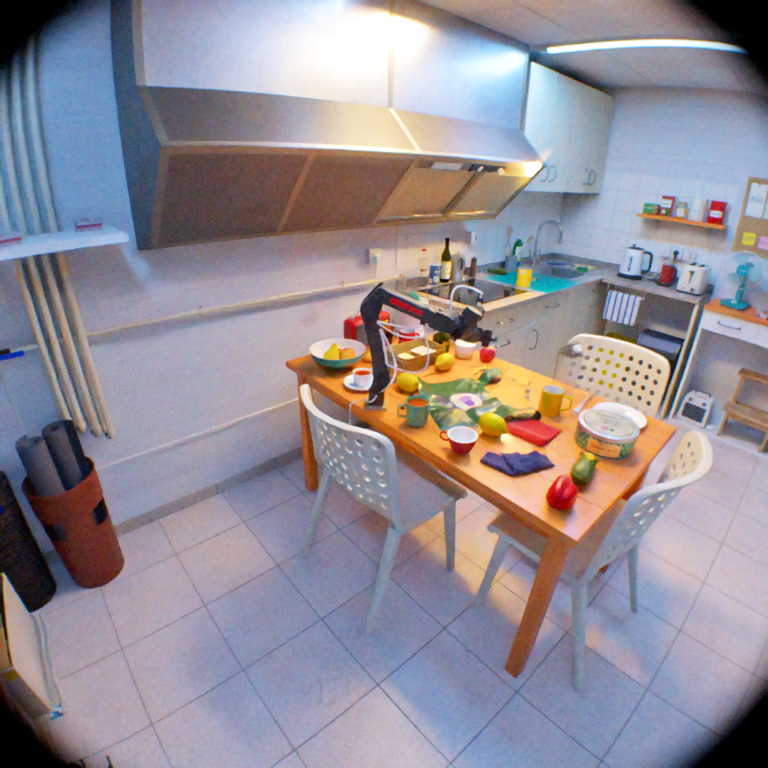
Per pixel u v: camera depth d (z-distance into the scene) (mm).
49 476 1429
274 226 1668
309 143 1373
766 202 2370
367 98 1634
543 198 3233
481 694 1344
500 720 1264
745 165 2402
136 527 1963
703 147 2560
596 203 3233
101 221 1305
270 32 1306
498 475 1237
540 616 1225
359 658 1460
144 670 1366
